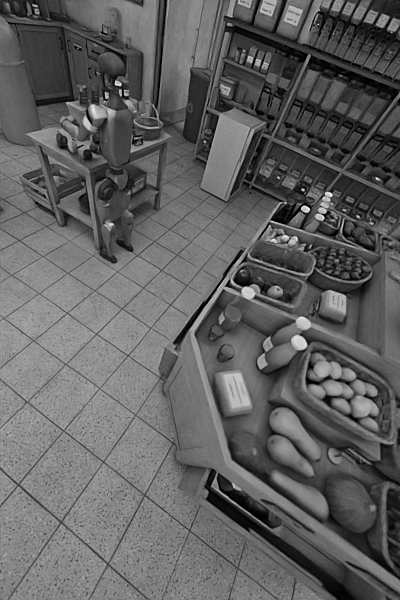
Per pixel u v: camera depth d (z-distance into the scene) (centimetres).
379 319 97.8
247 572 115.1
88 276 196.9
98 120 121.5
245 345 103.6
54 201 201.5
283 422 78.2
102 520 114.6
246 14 244.6
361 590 93.0
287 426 77.6
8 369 143.8
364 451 78.3
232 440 75.5
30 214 224.0
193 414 94.0
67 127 135.5
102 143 137.5
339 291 119.8
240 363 97.9
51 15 328.0
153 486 126.4
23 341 155.2
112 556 108.5
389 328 89.8
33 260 194.2
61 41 336.5
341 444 83.1
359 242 149.8
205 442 79.3
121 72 113.8
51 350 155.8
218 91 295.9
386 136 264.5
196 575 110.8
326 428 81.1
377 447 79.4
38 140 159.2
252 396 90.8
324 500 68.6
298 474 78.6
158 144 201.1
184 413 109.2
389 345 84.5
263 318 101.9
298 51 239.1
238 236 277.0
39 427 130.5
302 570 86.2
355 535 72.2
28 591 97.7
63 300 179.0
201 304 153.3
